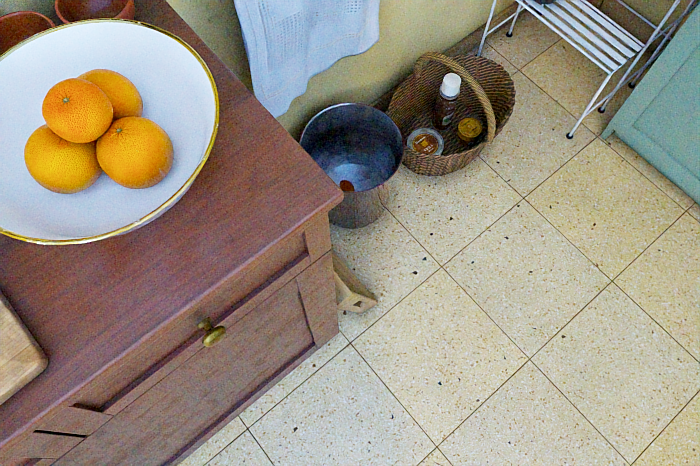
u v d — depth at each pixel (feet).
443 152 5.492
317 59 3.839
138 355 2.141
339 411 4.548
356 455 4.416
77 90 1.727
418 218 5.234
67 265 2.063
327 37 3.679
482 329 4.816
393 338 4.785
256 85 3.466
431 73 5.303
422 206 5.284
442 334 4.798
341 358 4.718
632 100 4.908
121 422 2.579
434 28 5.178
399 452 4.424
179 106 2.080
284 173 2.216
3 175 1.914
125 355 1.942
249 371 3.587
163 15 2.543
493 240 5.145
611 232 5.177
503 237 5.157
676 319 4.849
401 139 4.531
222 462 4.395
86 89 1.736
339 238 5.154
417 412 4.544
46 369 1.913
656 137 4.981
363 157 5.320
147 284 2.033
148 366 2.363
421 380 4.645
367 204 4.656
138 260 2.070
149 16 2.540
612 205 5.287
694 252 5.097
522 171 5.433
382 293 4.944
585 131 5.616
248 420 4.520
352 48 3.916
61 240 1.660
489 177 5.408
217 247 2.091
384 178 5.314
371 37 3.972
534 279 4.995
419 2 4.667
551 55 5.999
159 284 2.033
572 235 5.165
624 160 5.482
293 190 2.186
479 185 5.373
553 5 4.984
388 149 4.921
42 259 2.072
